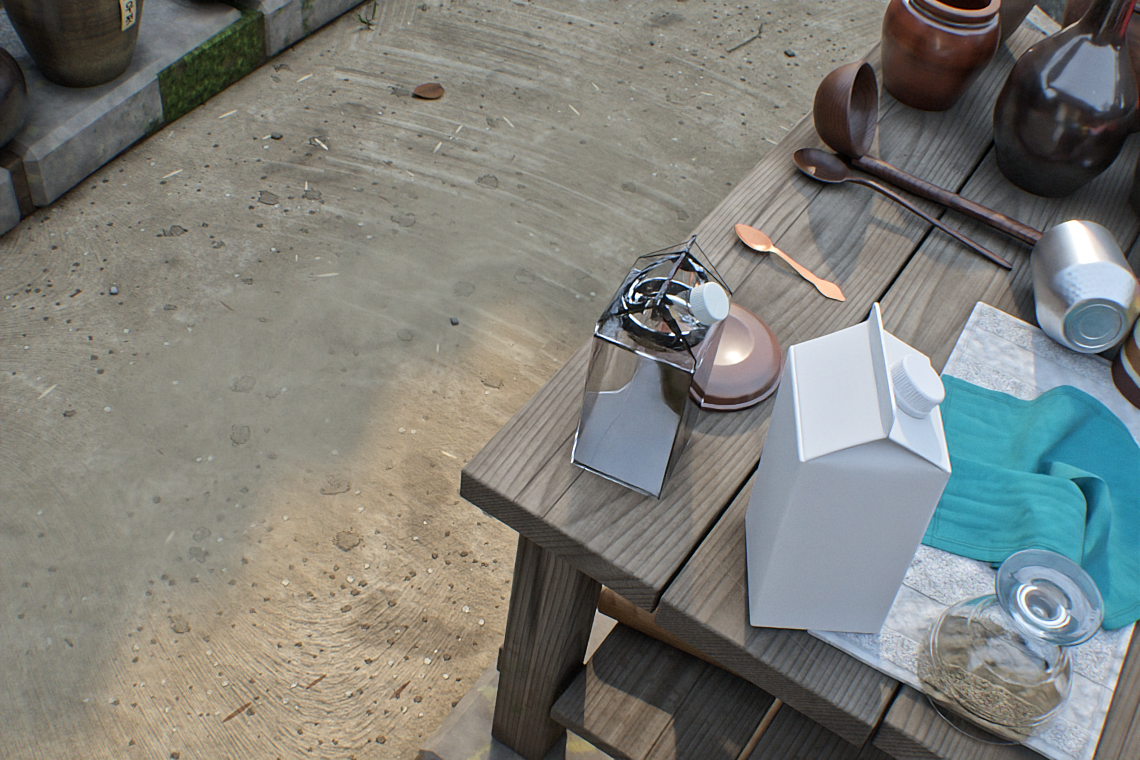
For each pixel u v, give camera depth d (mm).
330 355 1762
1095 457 980
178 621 1462
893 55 1242
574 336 1841
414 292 1861
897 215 1159
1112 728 828
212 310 1791
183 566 1511
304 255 1885
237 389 1702
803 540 774
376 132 2097
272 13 2120
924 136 1248
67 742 1345
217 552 1530
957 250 1137
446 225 1965
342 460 1645
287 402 1697
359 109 2132
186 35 2020
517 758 1276
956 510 924
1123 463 970
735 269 1083
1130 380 1019
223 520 1562
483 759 1271
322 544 1557
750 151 2183
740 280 1074
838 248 1118
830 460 721
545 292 1894
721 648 853
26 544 1502
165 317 1771
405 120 2127
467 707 1308
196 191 1951
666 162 2134
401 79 2202
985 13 1191
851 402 728
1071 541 882
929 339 1056
